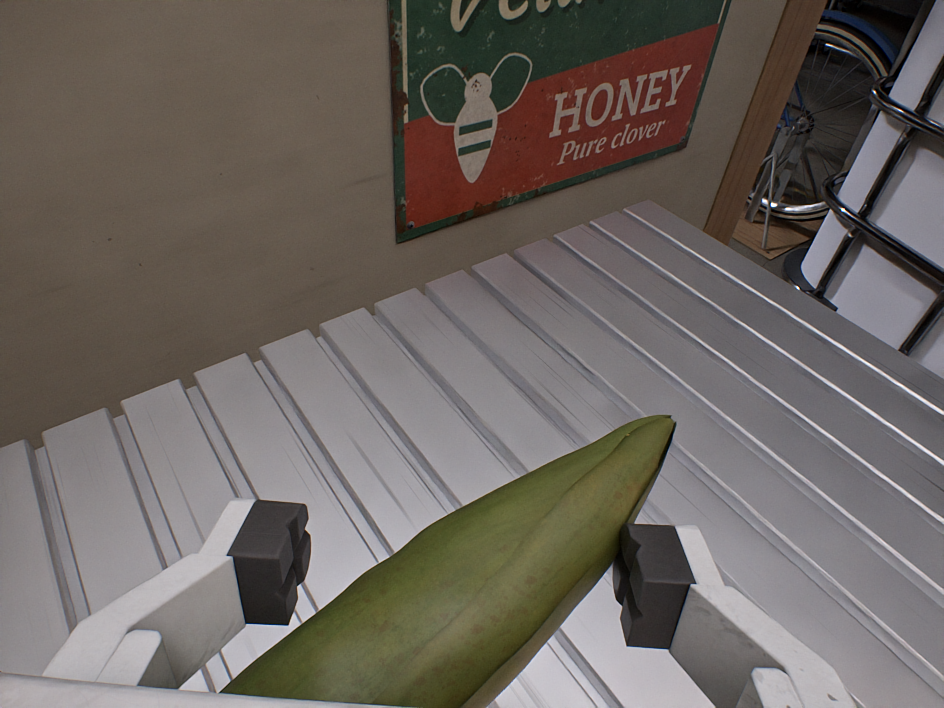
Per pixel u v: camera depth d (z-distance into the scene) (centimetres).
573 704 26.8
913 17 437.2
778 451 38.1
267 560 10.3
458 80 45.9
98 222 36.7
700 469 37.2
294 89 39.0
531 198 59.8
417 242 54.1
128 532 31.6
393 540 32.2
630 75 57.1
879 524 34.6
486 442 38.9
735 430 39.8
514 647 10.8
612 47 53.5
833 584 31.9
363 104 42.7
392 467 35.6
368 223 49.5
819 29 177.9
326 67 39.4
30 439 42.7
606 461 12.6
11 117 30.7
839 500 35.6
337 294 52.2
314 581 30.3
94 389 43.4
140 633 8.6
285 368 41.0
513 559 11.1
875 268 118.3
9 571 29.5
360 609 10.8
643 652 28.7
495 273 50.2
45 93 31.0
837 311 128.8
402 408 39.0
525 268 52.6
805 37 71.1
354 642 10.4
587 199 65.4
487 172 53.7
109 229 37.3
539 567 11.1
